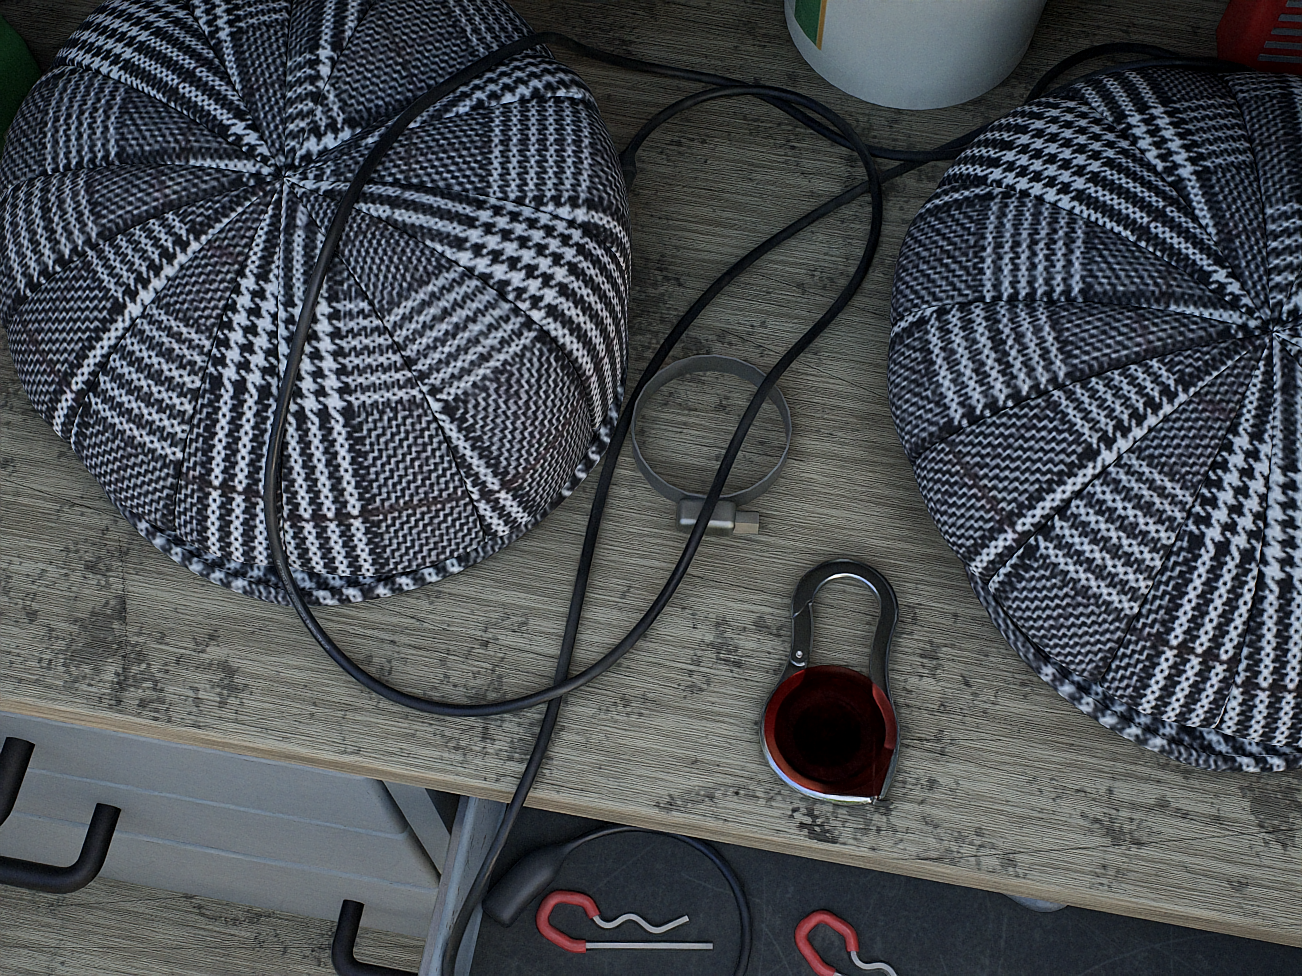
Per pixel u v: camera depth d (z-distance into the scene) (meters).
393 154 0.546
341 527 0.556
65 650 0.571
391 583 0.574
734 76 0.677
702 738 0.560
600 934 0.639
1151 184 0.553
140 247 0.550
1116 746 0.560
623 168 0.643
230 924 0.972
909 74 0.646
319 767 0.572
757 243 0.643
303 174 0.553
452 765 0.555
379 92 0.563
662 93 0.673
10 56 0.633
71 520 0.591
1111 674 0.545
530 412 0.541
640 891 0.646
